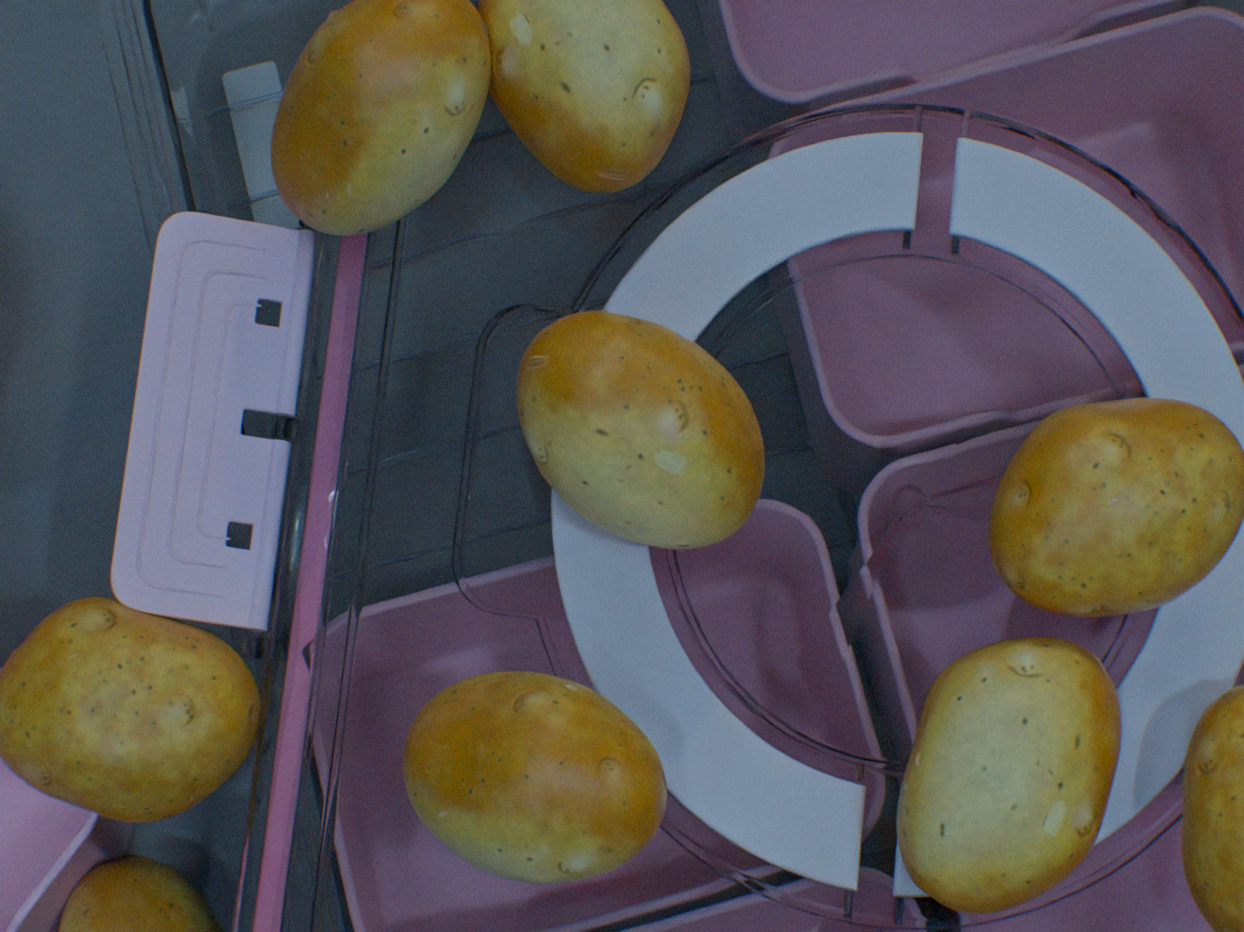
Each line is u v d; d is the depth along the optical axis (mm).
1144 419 676
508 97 700
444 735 663
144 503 703
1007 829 656
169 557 702
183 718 684
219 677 691
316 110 683
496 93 703
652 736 699
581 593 706
